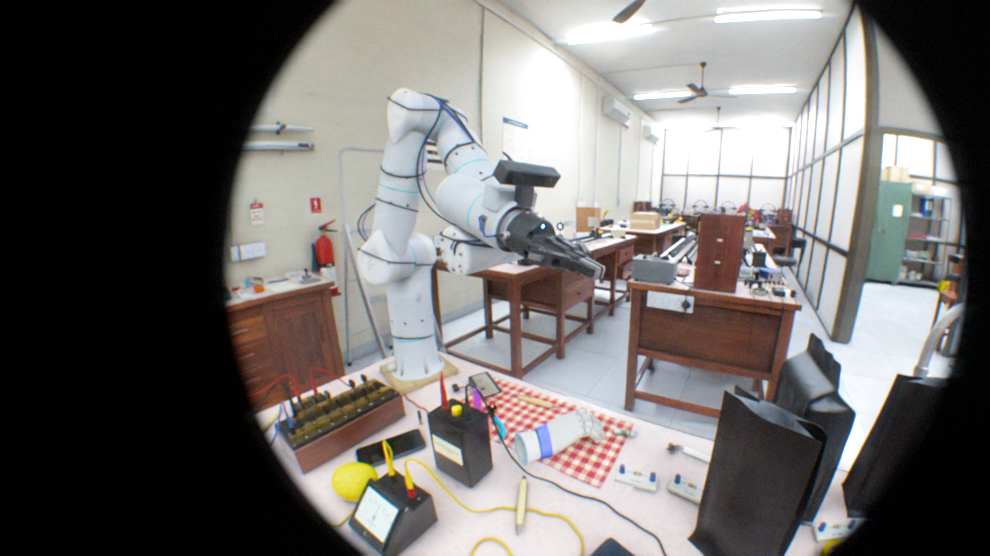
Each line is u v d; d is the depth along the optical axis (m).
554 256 0.468
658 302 1.811
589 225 3.348
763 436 0.384
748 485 0.407
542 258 0.471
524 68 3.935
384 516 0.444
